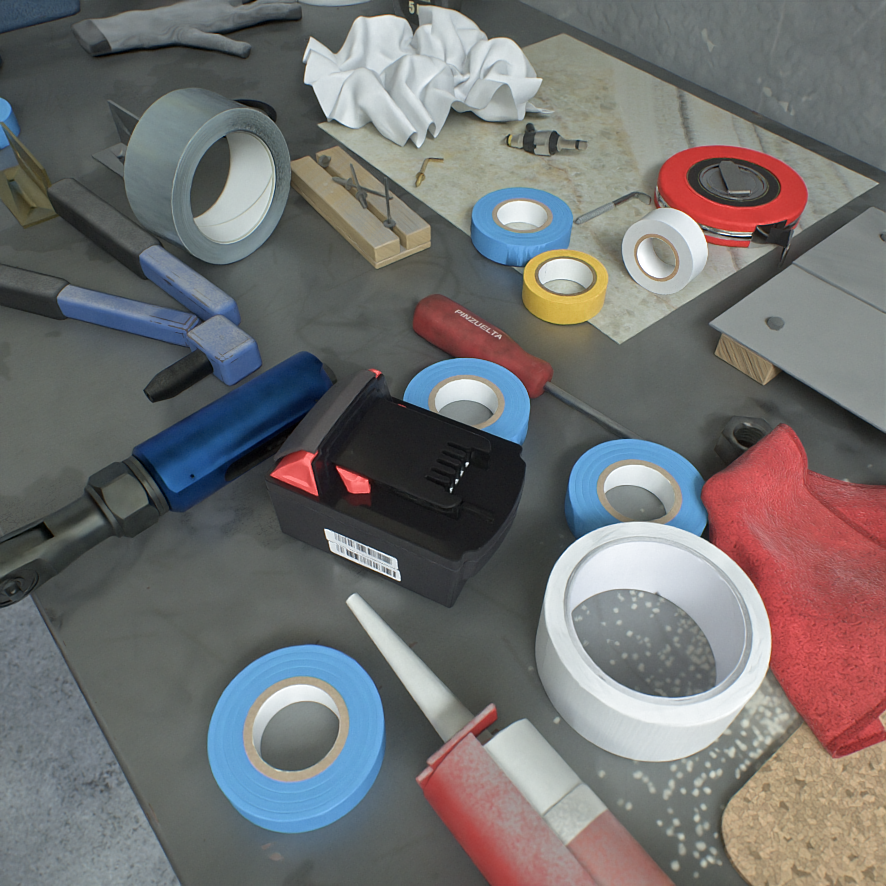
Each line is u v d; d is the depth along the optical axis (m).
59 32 0.837
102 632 0.391
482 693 0.372
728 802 0.340
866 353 0.493
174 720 0.363
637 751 0.344
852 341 0.500
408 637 0.390
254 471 0.457
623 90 0.759
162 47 0.817
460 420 0.484
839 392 0.471
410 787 0.345
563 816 0.286
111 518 0.400
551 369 0.489
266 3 0.855
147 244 0.556
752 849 0.326
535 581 0.411
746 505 0.407
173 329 0.508
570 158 0.679
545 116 0.726
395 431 0.394
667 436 0.477
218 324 0.501
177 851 0.328
